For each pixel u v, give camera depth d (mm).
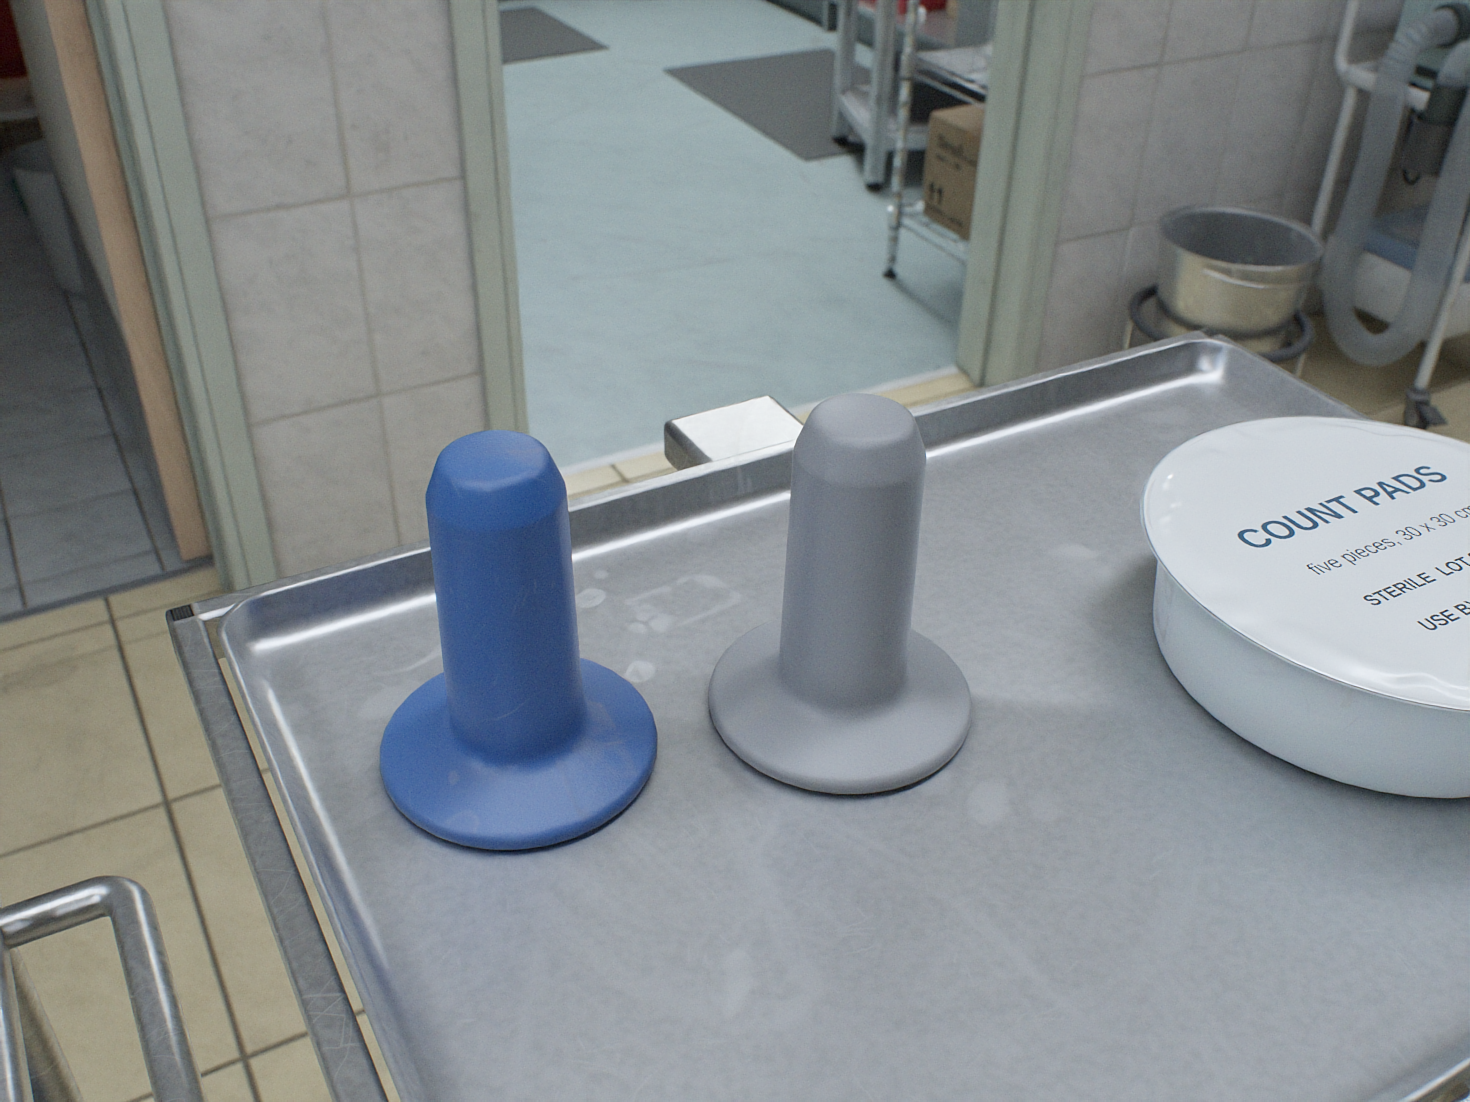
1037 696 509
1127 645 534
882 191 3536
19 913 520
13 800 1760
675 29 4736
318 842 440
